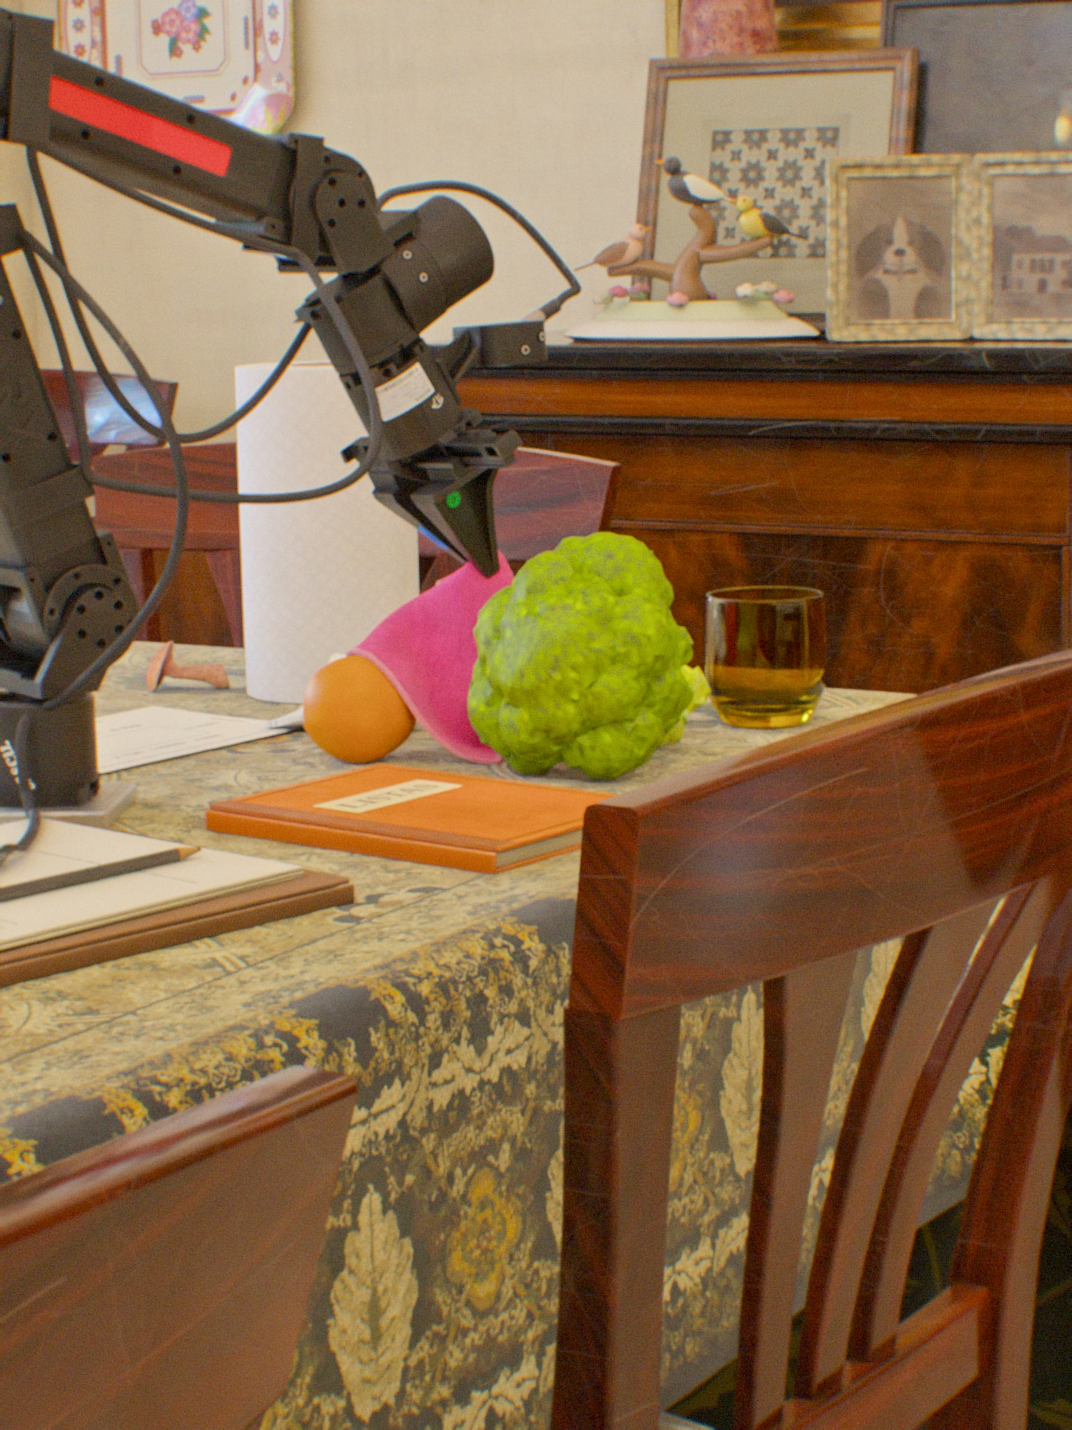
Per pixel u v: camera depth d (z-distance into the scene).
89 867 1.421
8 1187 0.577
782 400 2.953
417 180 3.695
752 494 3.012
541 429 3.092
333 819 1.572
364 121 3.721
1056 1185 2.068
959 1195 1.792
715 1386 2.049
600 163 3.562
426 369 1.753
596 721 1.698
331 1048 1.222
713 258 3.080
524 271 3.638
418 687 1.813
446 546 1.809
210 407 3.910
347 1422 1.246
